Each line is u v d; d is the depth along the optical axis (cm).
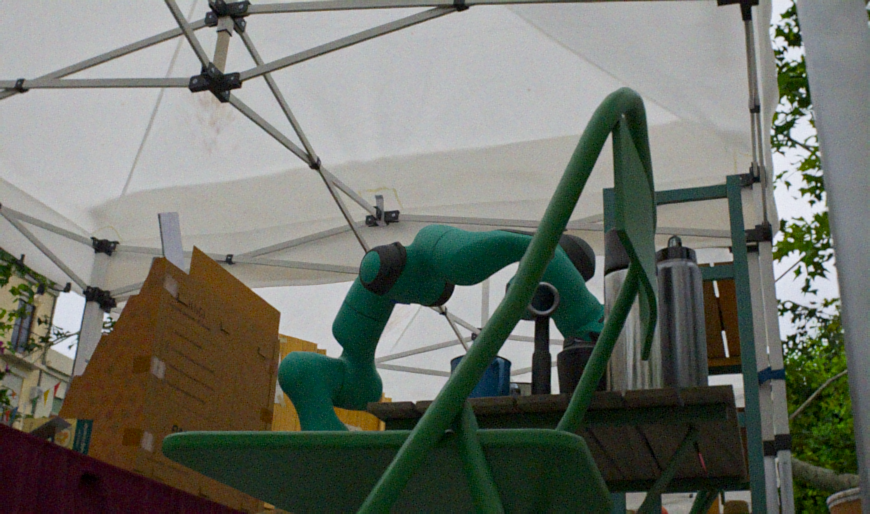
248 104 397.5
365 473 89.4
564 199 82.0
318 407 214.0
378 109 387.8
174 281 291.7
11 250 410.9
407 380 695.2
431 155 400.1
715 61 320.9
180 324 292.7
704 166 382.4
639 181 92.7
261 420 334.8
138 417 269.0
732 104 343.7
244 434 82.6
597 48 345.4
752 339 220.8
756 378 217.0
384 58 371.5
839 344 1806.5
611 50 342.5
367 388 221.5
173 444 84.3
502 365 129.6
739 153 374.4
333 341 634.9
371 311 213.6
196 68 390.6
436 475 88.7
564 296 166.7
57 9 347.1
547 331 135.6
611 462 150.5
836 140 57.2
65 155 409.6
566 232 396.4
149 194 442.6
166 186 436.9
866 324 52.4
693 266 141.1
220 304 316.2
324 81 383.1
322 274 425.8
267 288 556.4
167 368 283.8
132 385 273.9
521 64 362.4
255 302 340.0
